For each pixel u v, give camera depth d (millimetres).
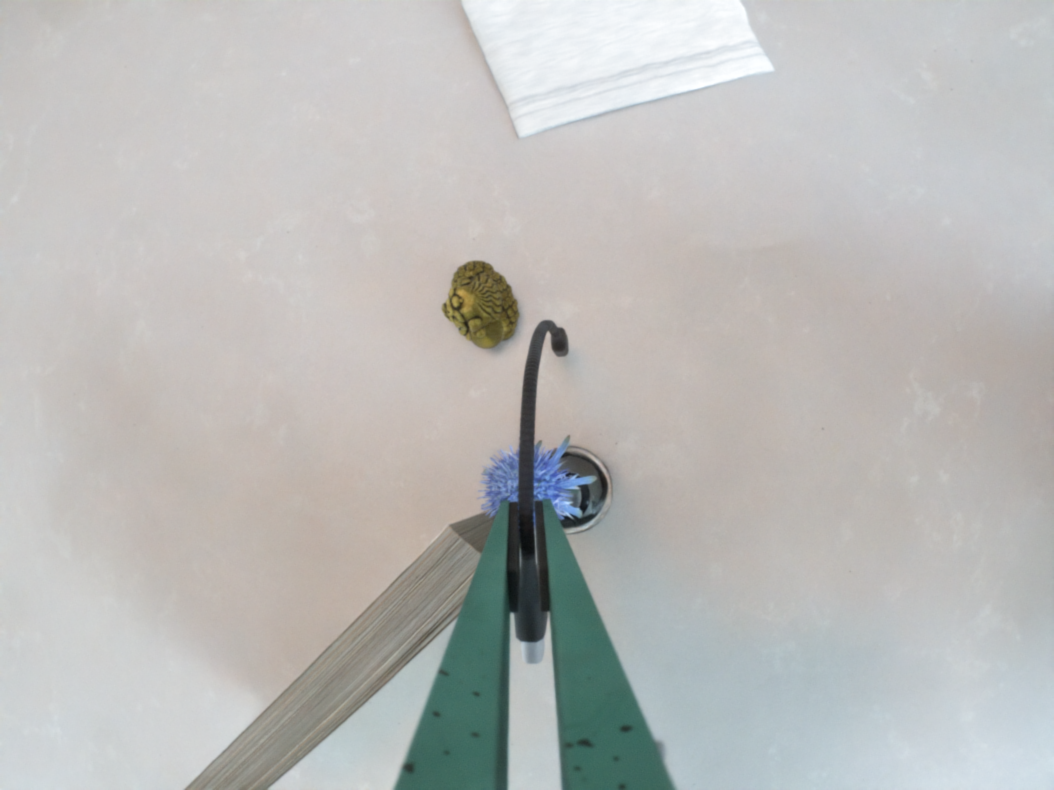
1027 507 253
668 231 288
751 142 285
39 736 320
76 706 317
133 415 320
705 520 277
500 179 300
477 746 68
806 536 270
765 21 287
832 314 275
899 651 259
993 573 254
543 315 293
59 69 354
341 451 301
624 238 290
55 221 342
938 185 270
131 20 347
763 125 284
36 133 352
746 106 286
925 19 275
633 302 288
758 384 278
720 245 284
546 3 299
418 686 289
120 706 312
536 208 297
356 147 312
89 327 330
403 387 299
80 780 314
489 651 88
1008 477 256
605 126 295
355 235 308
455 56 308
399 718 289
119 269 329
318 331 307
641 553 280
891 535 264
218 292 317
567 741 68
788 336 277
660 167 290
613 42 293
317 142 315
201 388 315
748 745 266
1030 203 262
